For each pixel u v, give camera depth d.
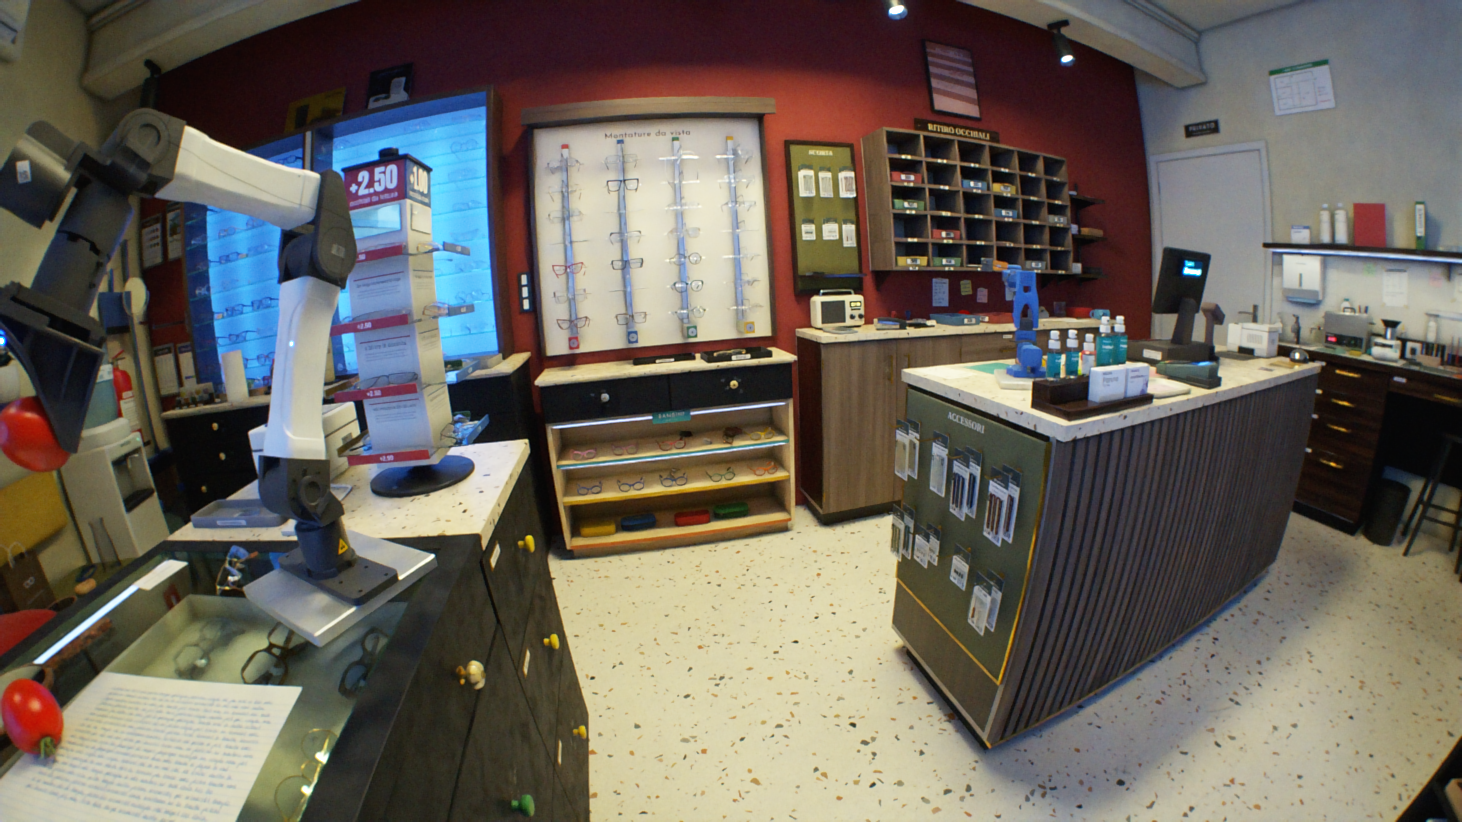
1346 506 1.303
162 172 0.240
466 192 2.063
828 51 2.267
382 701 0.316
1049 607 0.885
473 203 2.081
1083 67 2.560
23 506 0.708
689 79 2.182
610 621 1.797
